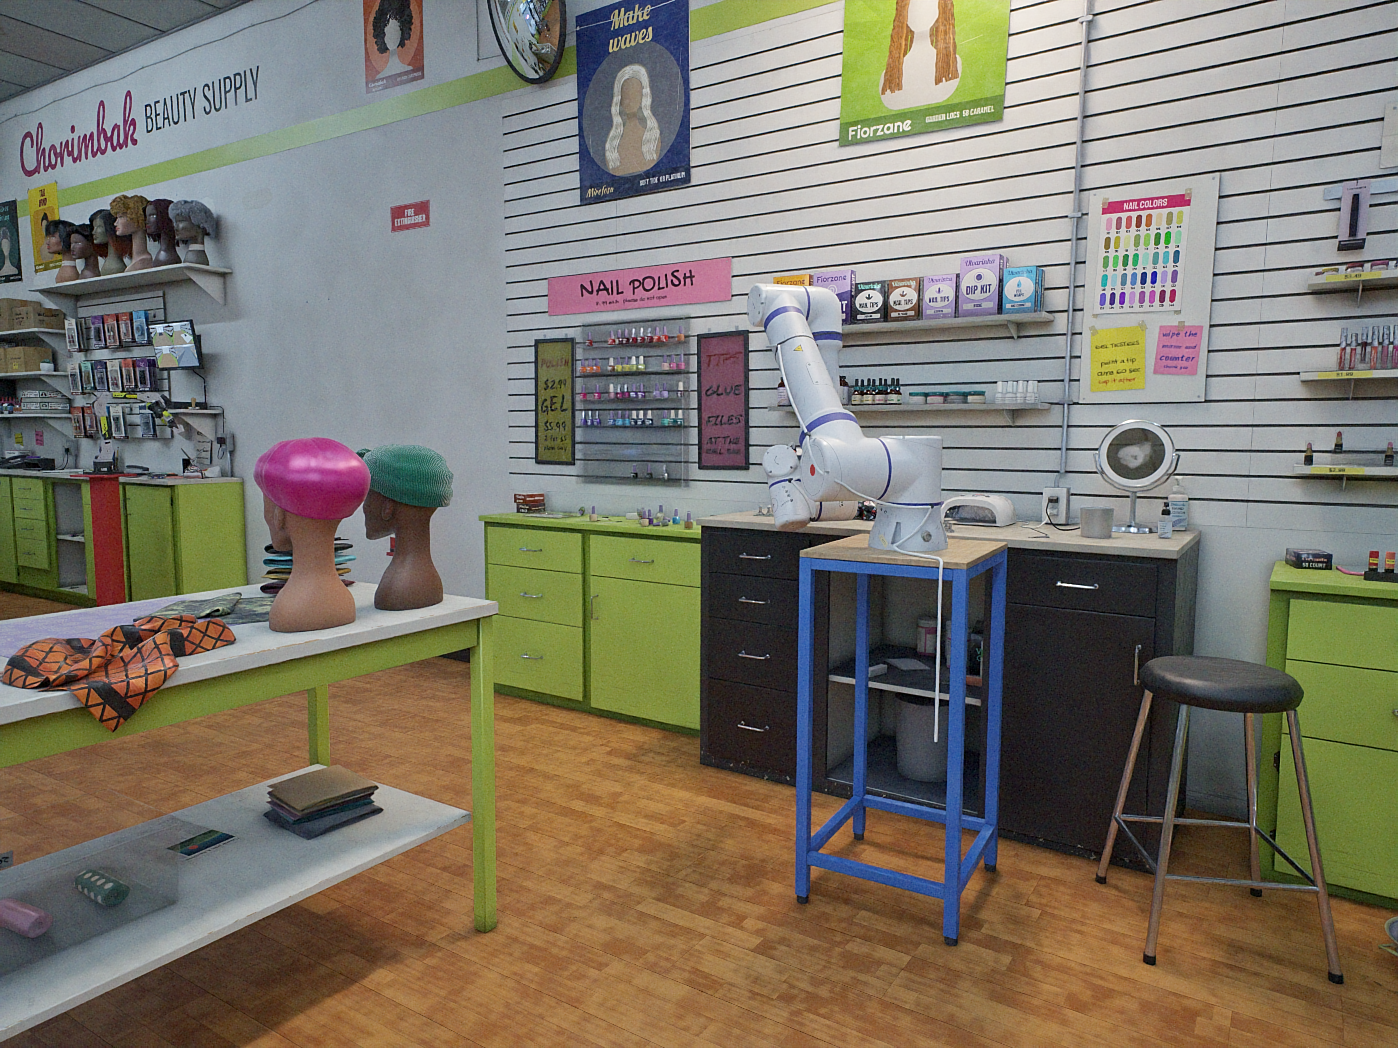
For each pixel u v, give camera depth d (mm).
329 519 1839
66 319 6579
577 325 4239
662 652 3692
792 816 2905
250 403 5703
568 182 4199
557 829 2805
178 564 5523
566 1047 1824
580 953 2145
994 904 2379
